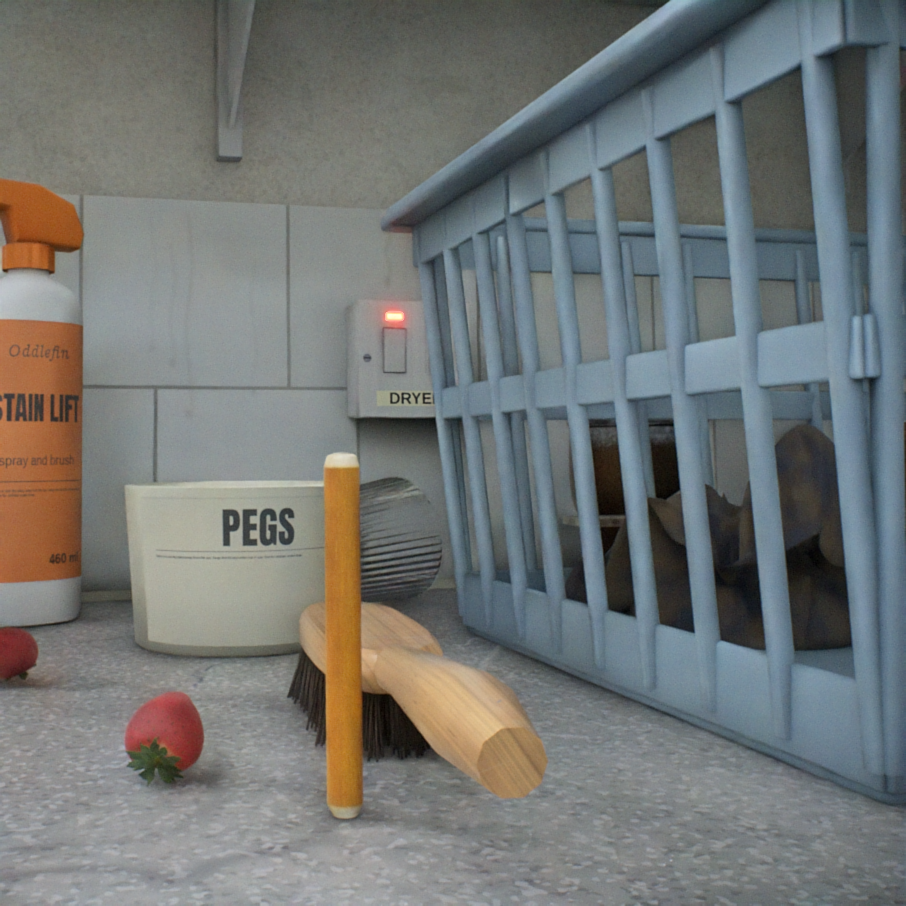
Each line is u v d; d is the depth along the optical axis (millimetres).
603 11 904
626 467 424
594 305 875
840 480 310
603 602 459
